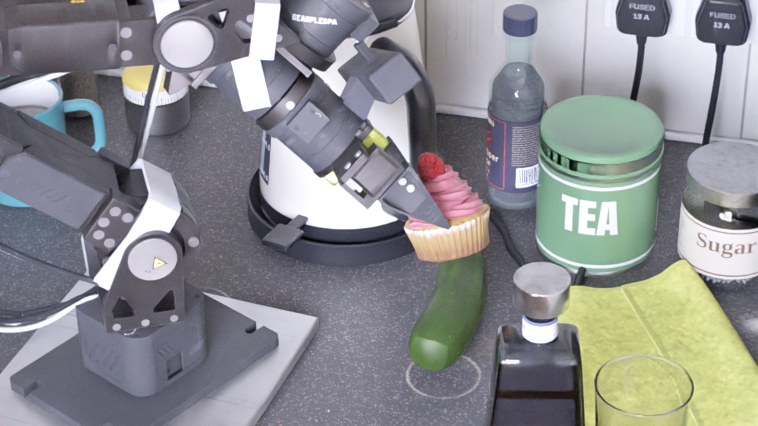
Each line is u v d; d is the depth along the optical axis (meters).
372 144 1.390
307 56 1.393
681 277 1.633
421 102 1.559
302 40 1.394
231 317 1.590
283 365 1.552
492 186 1.743
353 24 1.400
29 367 1.539
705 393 1.526
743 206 1.592
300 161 1.652
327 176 1.463
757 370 1.541
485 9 1.822
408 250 1.691
